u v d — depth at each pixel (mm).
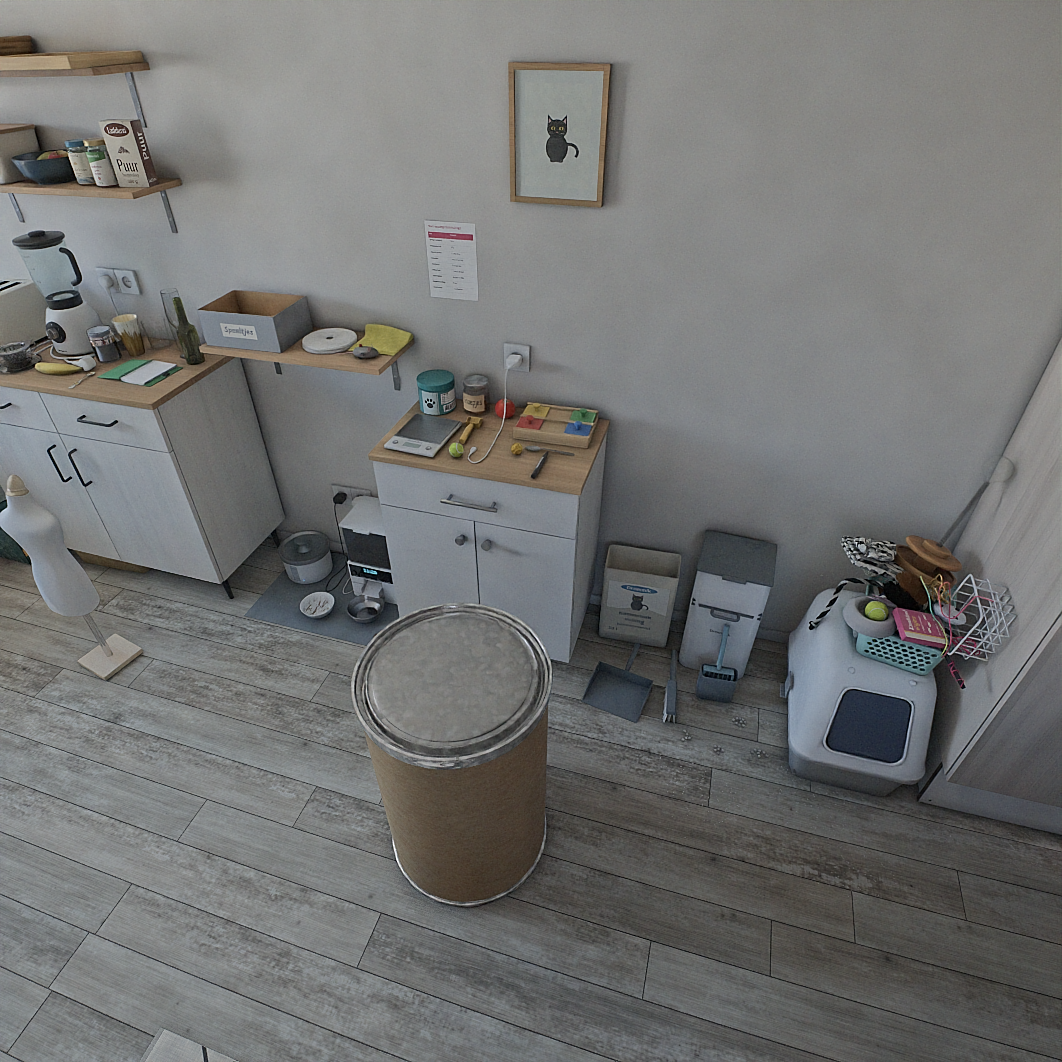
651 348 1836
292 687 2178
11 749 1986
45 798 1861
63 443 2159
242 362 2287
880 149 1414
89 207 2084
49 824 1800
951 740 1709
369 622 2407
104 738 2020
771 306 1677
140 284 2211
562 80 1500
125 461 2118
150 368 2084
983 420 1689
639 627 2275
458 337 1988
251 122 1773
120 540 2398
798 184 1499
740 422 1890
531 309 1869
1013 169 1365
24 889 1661
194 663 2258
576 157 1590
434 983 1506
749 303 1688
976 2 1228
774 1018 1448
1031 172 1358
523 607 2045
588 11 1416
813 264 1590
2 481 2397
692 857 1736
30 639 2342
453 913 1627
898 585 1685
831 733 2001
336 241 1914
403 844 1554
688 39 1396
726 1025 1439
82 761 1956
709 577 1981
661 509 2150
